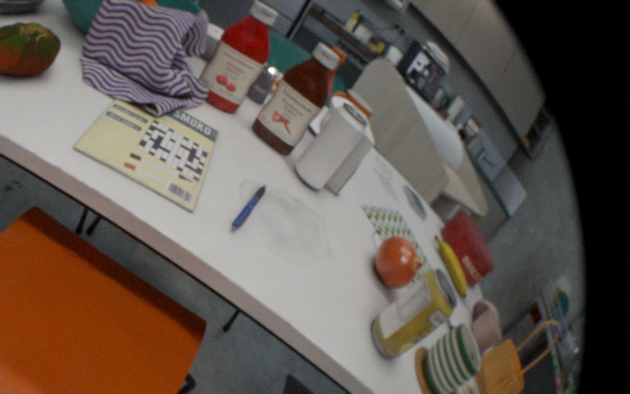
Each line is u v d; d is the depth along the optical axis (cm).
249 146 59.1
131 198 43.6
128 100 53.3
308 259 48.3
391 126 120.4
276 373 133.0
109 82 55.2
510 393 41.0
